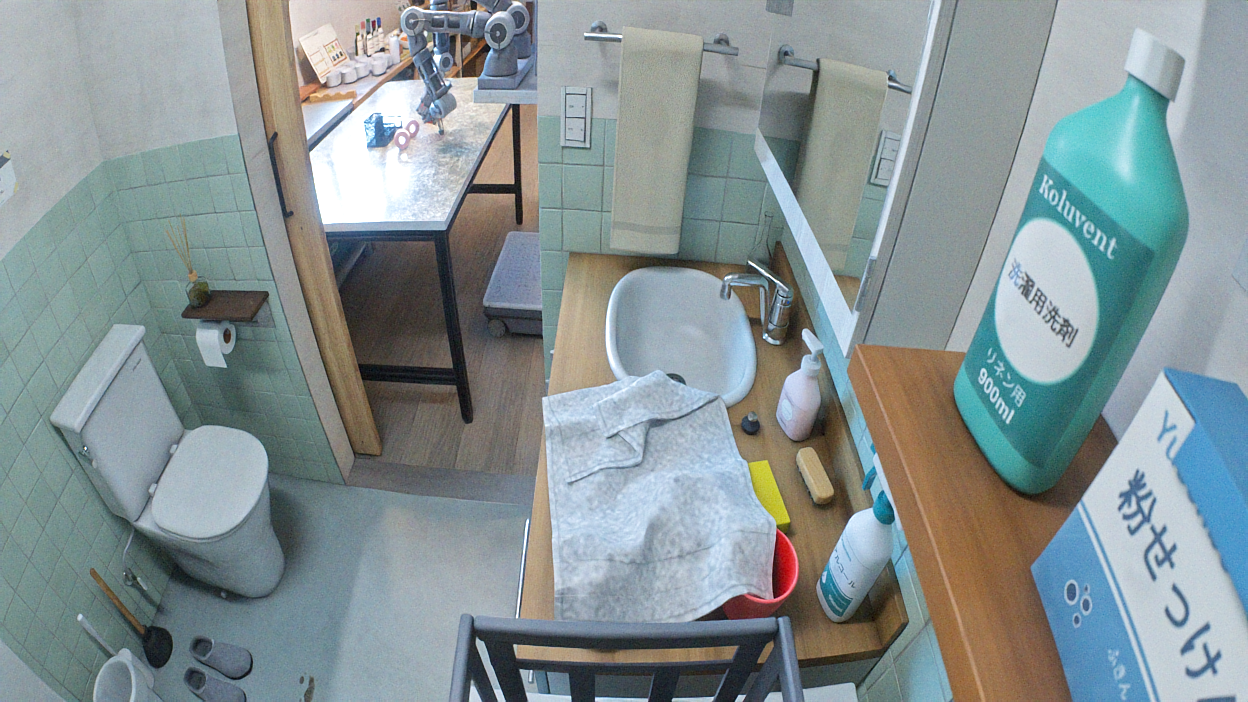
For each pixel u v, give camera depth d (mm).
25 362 711
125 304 1155
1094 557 191
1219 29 186
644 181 1104
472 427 2075
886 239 517
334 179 1759
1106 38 309
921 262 533
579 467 845
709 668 490
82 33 750
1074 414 234
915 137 455
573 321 1114
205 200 1119
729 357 1213
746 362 1075
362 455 1899
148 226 1128
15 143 594
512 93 1890
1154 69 162
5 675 382
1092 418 238
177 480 1154
